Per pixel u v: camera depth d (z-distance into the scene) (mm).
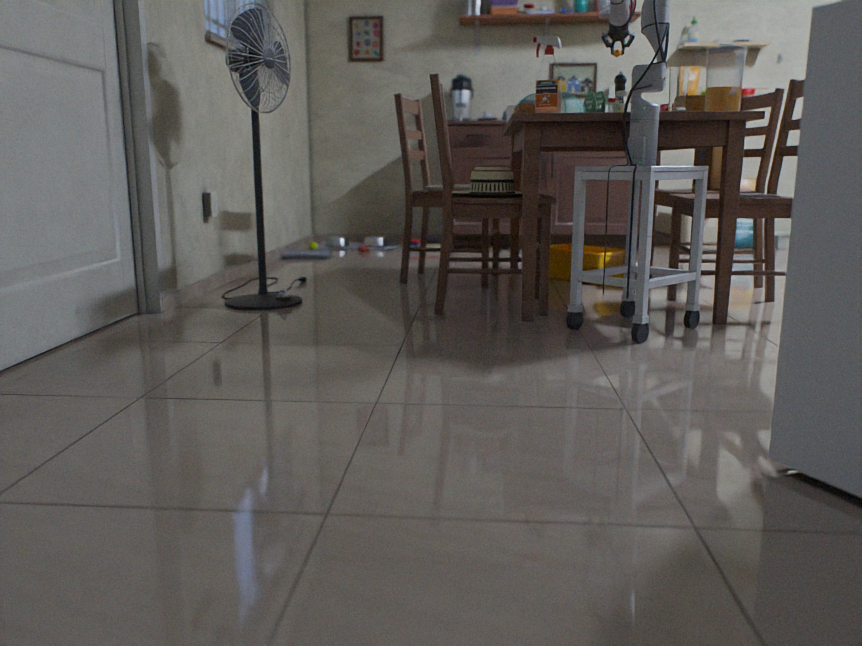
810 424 1356
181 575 1083
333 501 1320
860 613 985
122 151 2840
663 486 1374
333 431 1664
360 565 1107
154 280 2973
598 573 1083
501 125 4959
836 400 1304
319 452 1543
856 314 1257
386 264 4435
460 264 4421
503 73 5309
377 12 5299
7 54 2166
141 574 1086
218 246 3655
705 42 5153
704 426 1687
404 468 1461
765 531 1205
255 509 1289
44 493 1356
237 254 3941
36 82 2296
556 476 1420
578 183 2550
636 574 1080
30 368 2192
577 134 2664
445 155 2817
